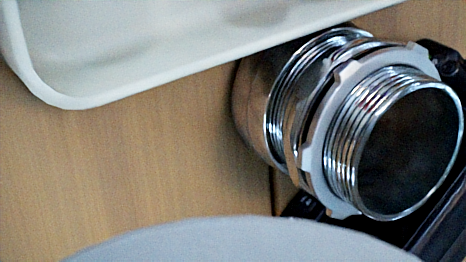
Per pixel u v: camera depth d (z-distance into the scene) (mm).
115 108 242
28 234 243
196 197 276
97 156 246
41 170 236
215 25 238
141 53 224
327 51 243
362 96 224
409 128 262
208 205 281
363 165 268
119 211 259
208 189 278
